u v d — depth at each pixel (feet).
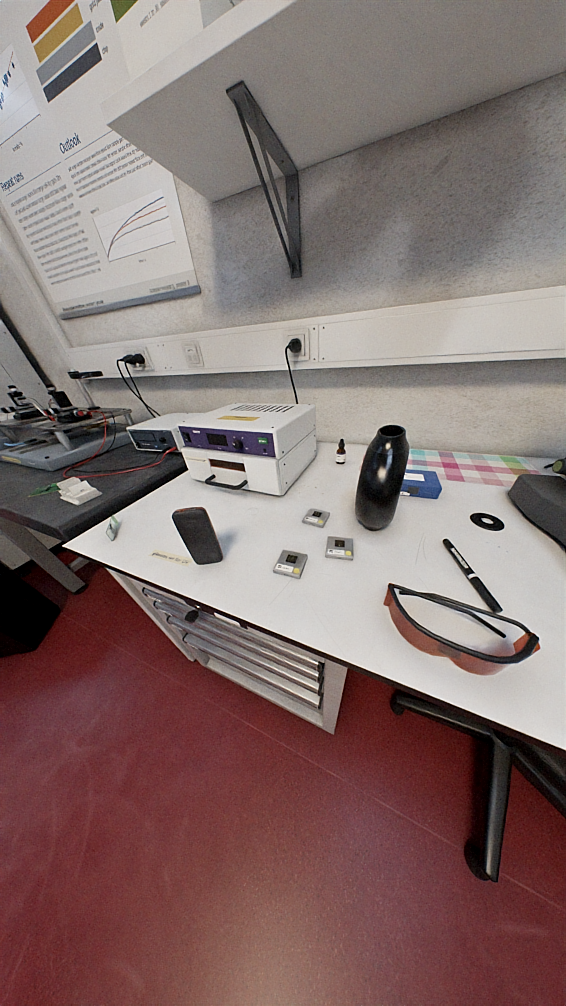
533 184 1.441
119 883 1.781
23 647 3.186
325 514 1.625
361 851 1.829
